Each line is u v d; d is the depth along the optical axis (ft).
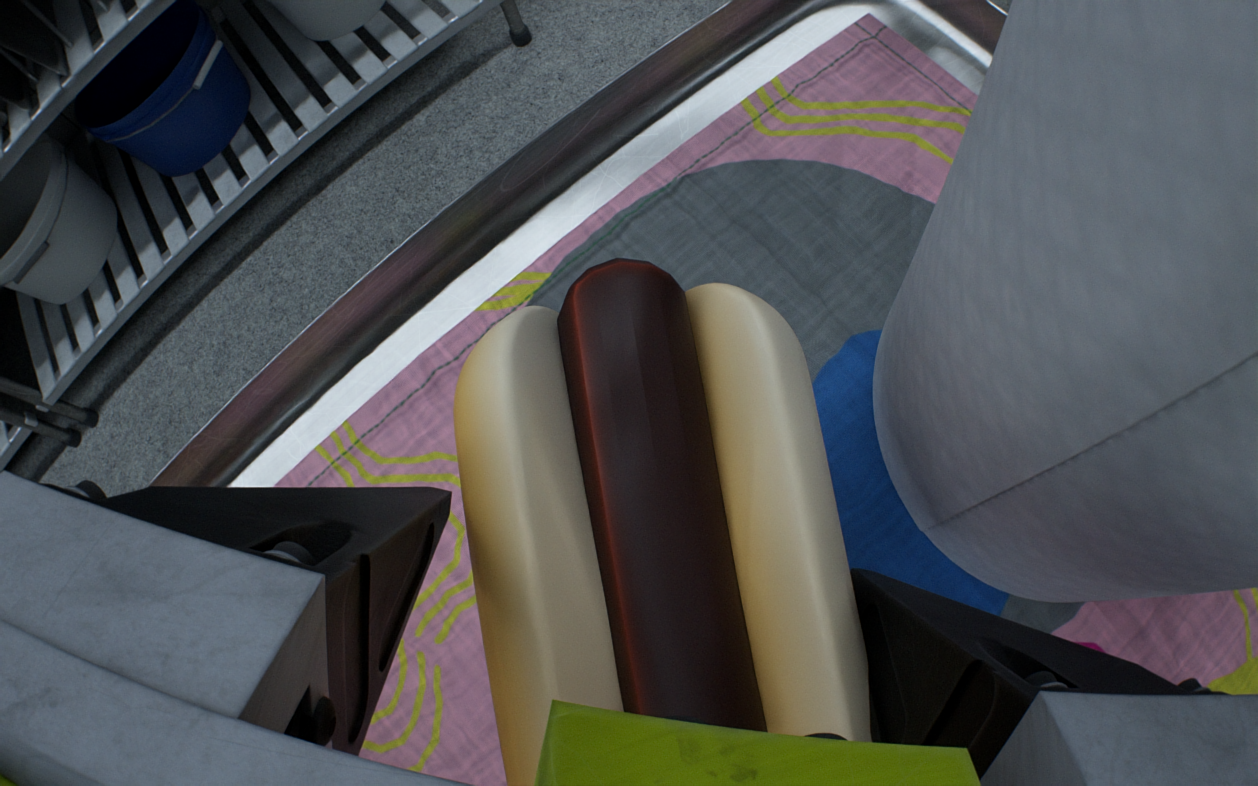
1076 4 0.210
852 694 0.360
